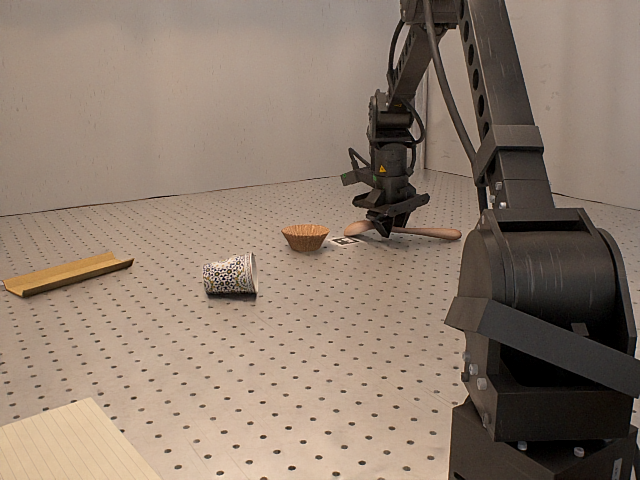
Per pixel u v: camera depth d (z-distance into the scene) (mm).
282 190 1566
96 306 809
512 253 374
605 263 371
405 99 936
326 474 471
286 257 1012
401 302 814
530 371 426
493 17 496
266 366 643
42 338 714
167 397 583
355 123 1757
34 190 1341
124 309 798
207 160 1545
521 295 367
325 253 1032
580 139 1415
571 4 1387
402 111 1001
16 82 1273
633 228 1173
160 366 644
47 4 1275
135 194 1467
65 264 940
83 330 735
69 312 790
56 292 862
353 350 677
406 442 510
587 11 1353
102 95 1373
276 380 614
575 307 369
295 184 1646
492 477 386
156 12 1397
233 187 1605
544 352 358
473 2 504
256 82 1567
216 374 627
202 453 498
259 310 792
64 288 877
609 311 371
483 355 383
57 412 558
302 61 1630
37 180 1340
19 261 1003
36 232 1182
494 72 468
